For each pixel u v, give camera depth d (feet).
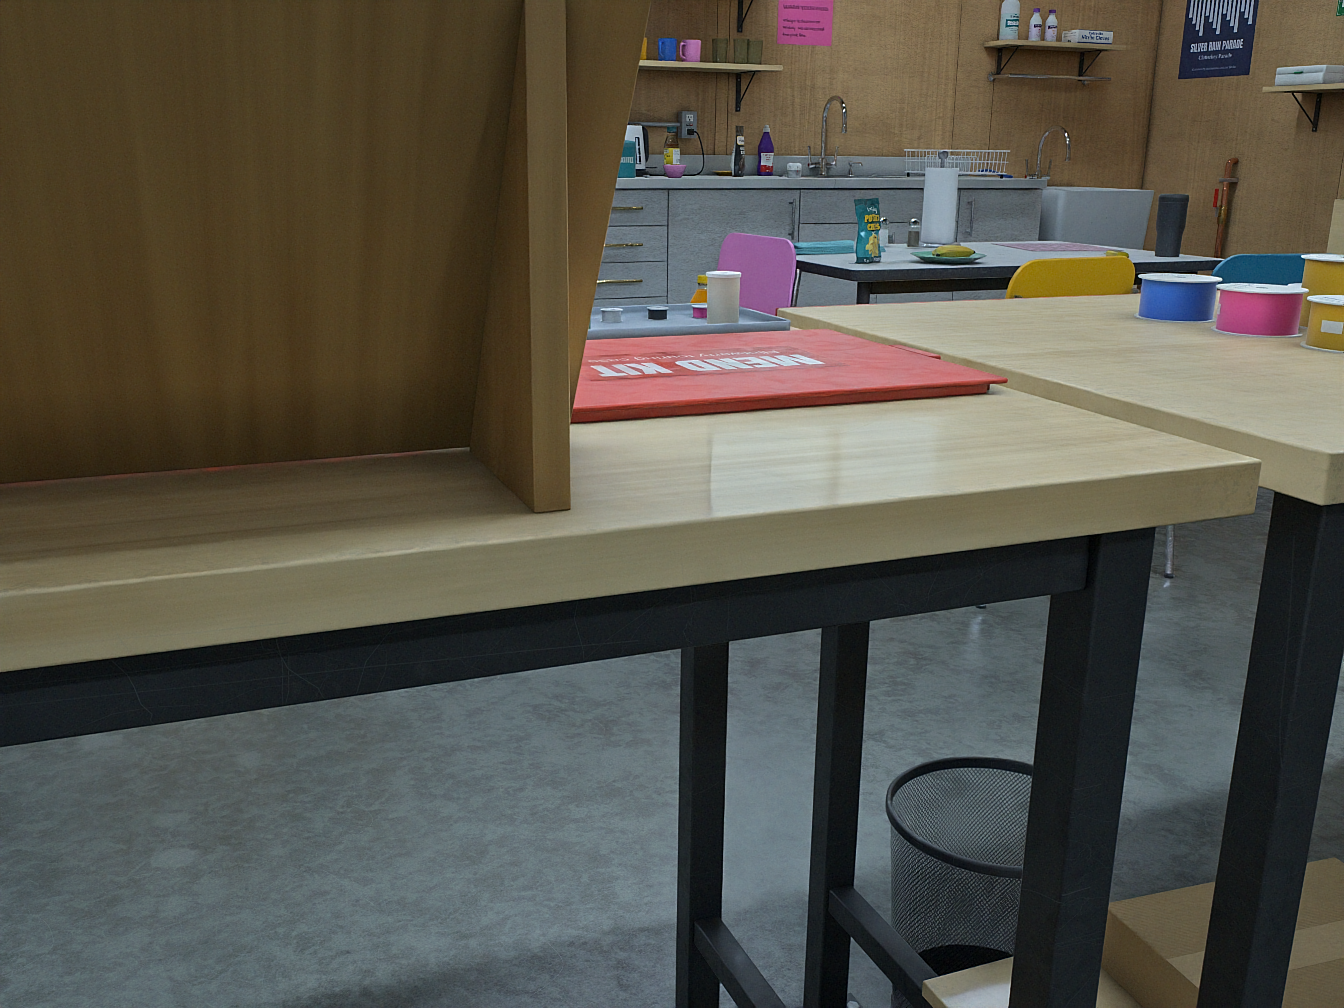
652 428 2.456
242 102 1.677
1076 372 3.138
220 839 6.230
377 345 2.040
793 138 19.052
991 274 10.587
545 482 1.868
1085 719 2.396
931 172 12.407
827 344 3.307
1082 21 20.413
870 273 10.149
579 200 1.964
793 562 1.937
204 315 1.895
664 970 5.273
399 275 1.956
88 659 1.580
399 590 1.710
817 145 19.230
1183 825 6.456
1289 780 2.670
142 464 2.060
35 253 1.736
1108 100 21.000
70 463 2.012
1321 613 2.569
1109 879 2.539
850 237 17.642
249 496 1.951
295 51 1.651
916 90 19.616
